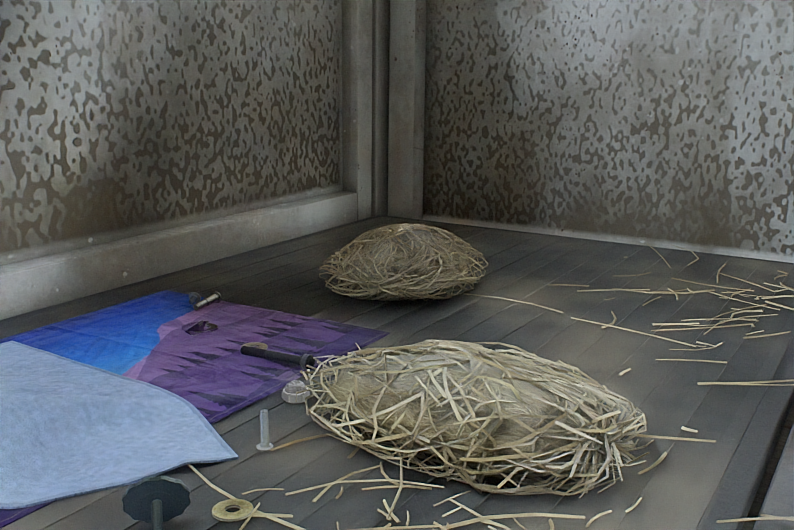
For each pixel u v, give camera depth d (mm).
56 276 968
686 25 1273
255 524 515
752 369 782
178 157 1146
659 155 1329
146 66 1079
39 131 959
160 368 758
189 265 1147
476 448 552
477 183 1489
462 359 620
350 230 1370
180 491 500
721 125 1276
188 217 1177
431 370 599
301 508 531
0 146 921
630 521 524
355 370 624
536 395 576
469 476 568
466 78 1461
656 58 1303
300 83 1347
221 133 1210
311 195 1411
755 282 1085
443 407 570
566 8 1355
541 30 1381
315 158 1407
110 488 550
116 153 1056
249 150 1265
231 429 641
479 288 1041
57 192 990
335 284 983
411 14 1437
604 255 1221
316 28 1365
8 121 925
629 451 566
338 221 1434
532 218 1452
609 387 731
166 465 572
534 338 860
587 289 1043
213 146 1200
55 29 960
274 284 1047
